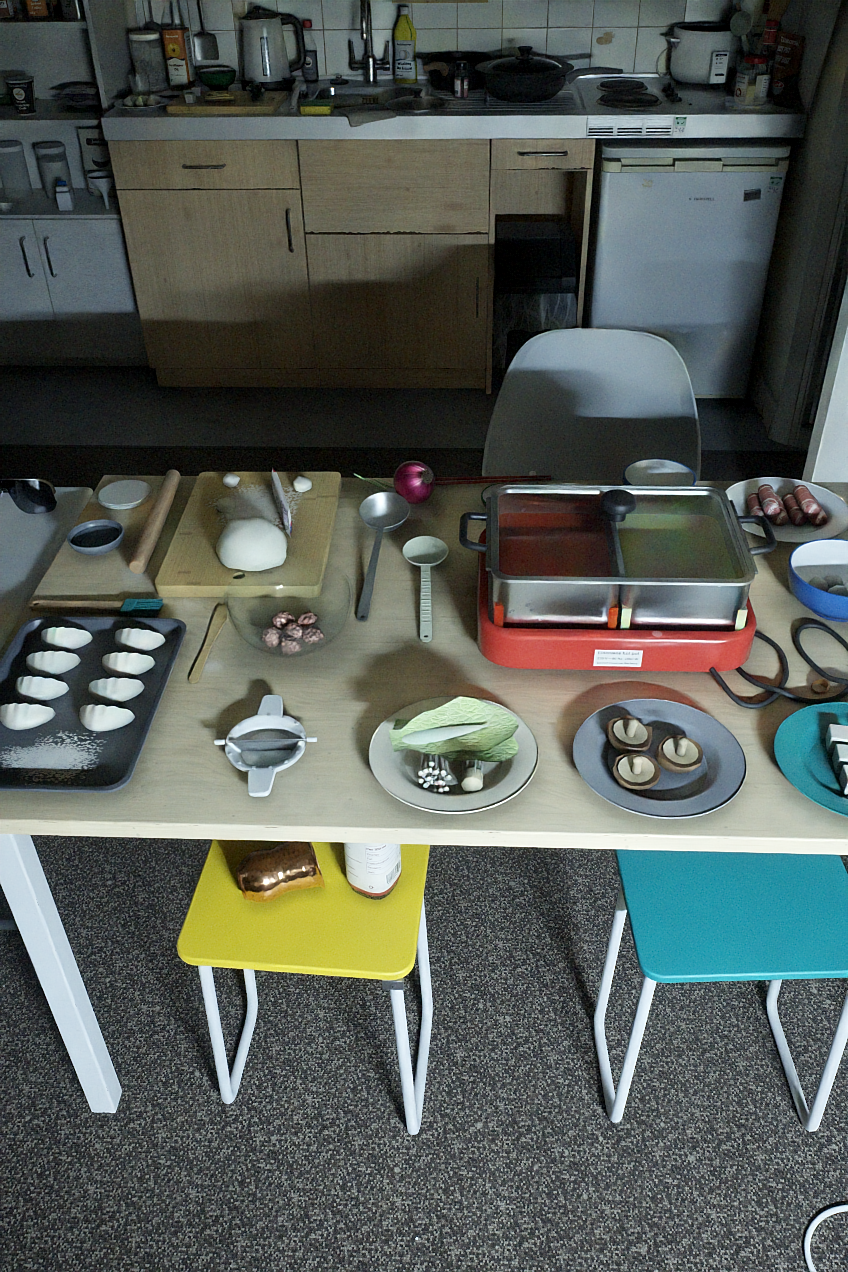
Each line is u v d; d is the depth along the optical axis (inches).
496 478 70.38
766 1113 66.15
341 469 132.95
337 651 56.47
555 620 53.06
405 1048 58.68
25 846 52.33
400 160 130.86
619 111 127.51
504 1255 59.81
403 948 55.25
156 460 135.51
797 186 129.61
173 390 152.29
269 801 47.86
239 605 59.93
